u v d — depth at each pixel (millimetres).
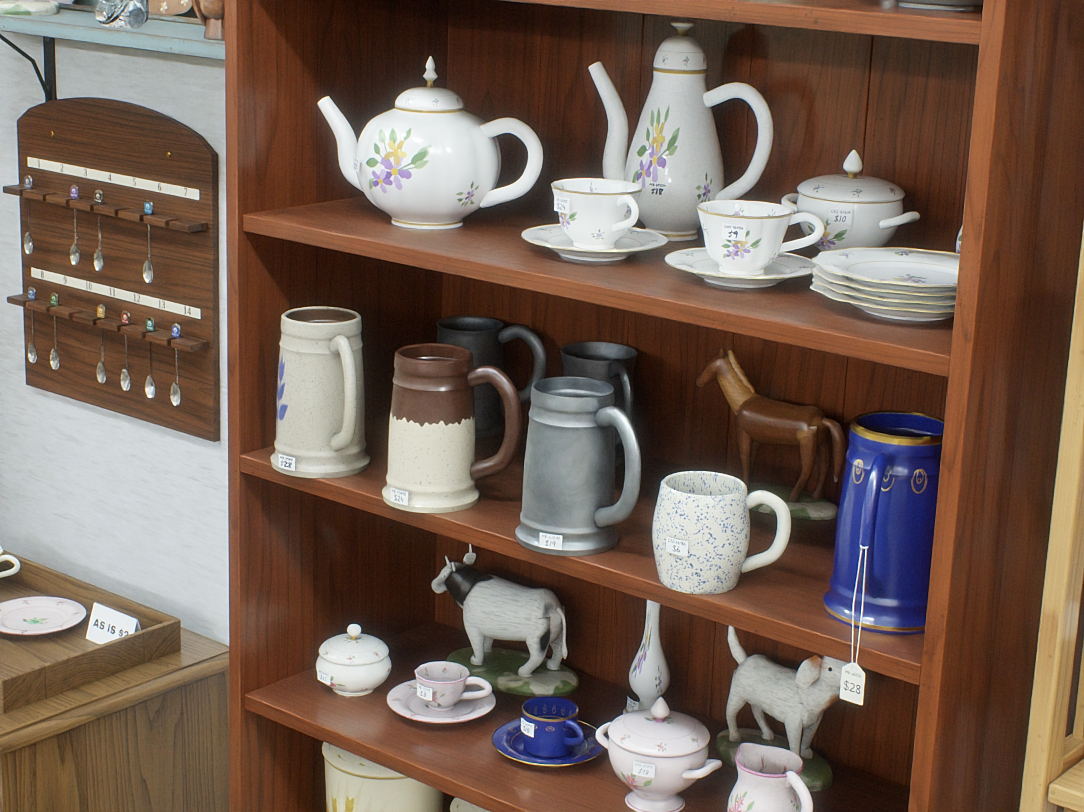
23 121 2813
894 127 1912
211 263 2613
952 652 1628
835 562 1729
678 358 2128
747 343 2068
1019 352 1614
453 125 1979
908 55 1888
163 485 2784
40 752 2491
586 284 1788
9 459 3011
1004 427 1620
